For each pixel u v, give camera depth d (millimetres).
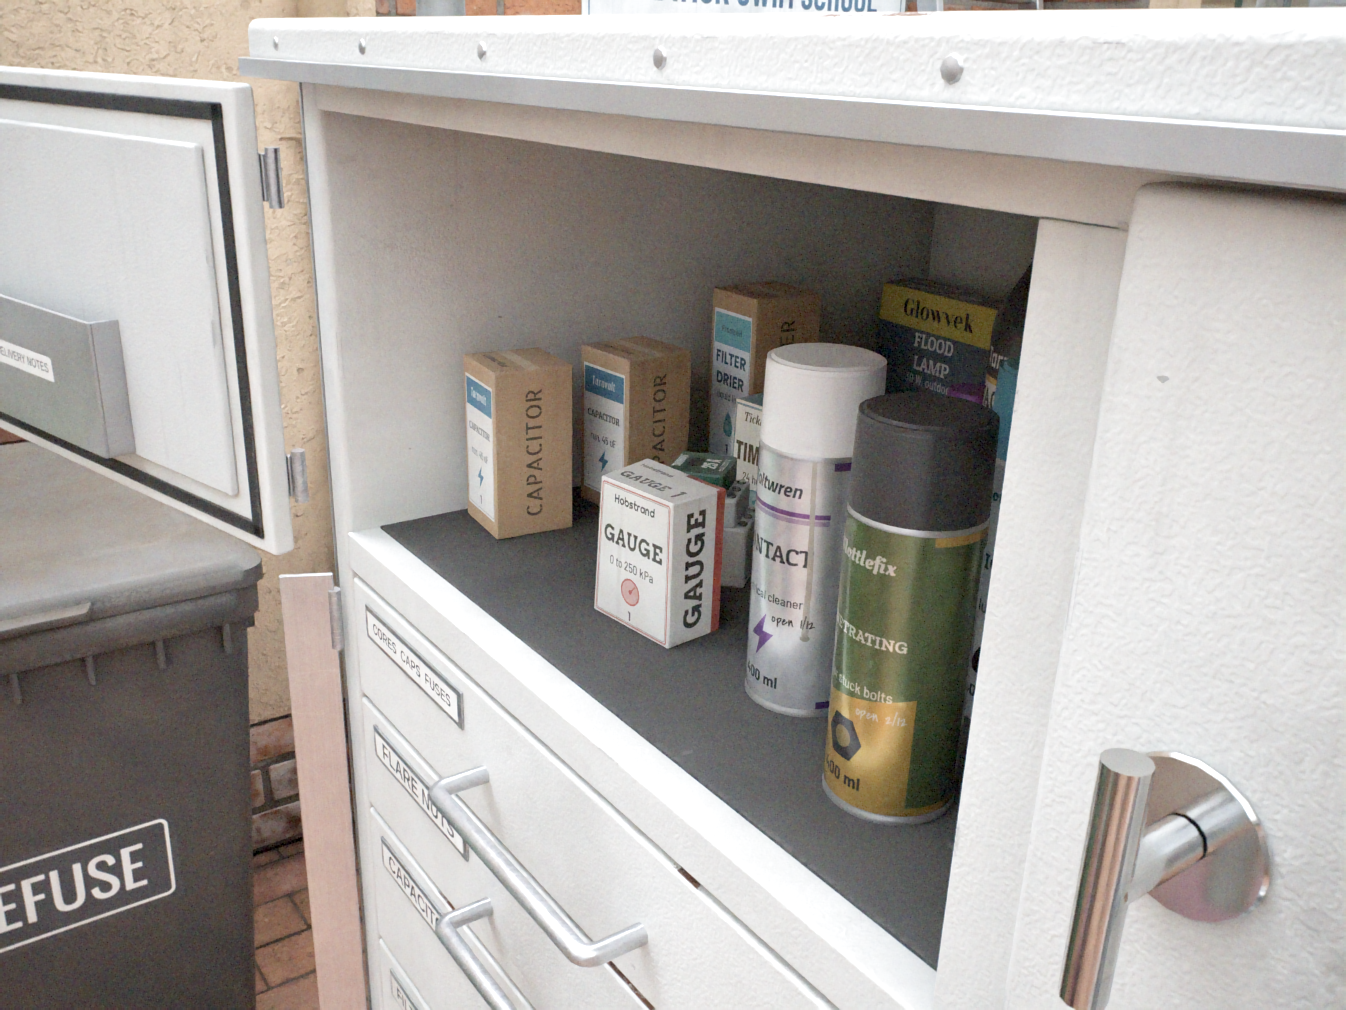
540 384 868
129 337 934
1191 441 302
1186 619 313
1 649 1336
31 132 949
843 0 2742
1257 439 288
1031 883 375
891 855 553
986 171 363
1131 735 334
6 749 1393
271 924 2334
